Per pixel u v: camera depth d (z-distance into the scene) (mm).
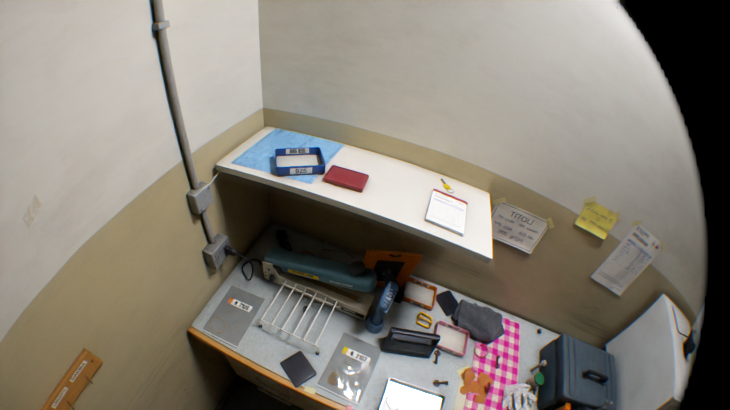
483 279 990
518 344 920
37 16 195
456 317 991
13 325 357
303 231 1298
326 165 793
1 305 326
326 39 658
